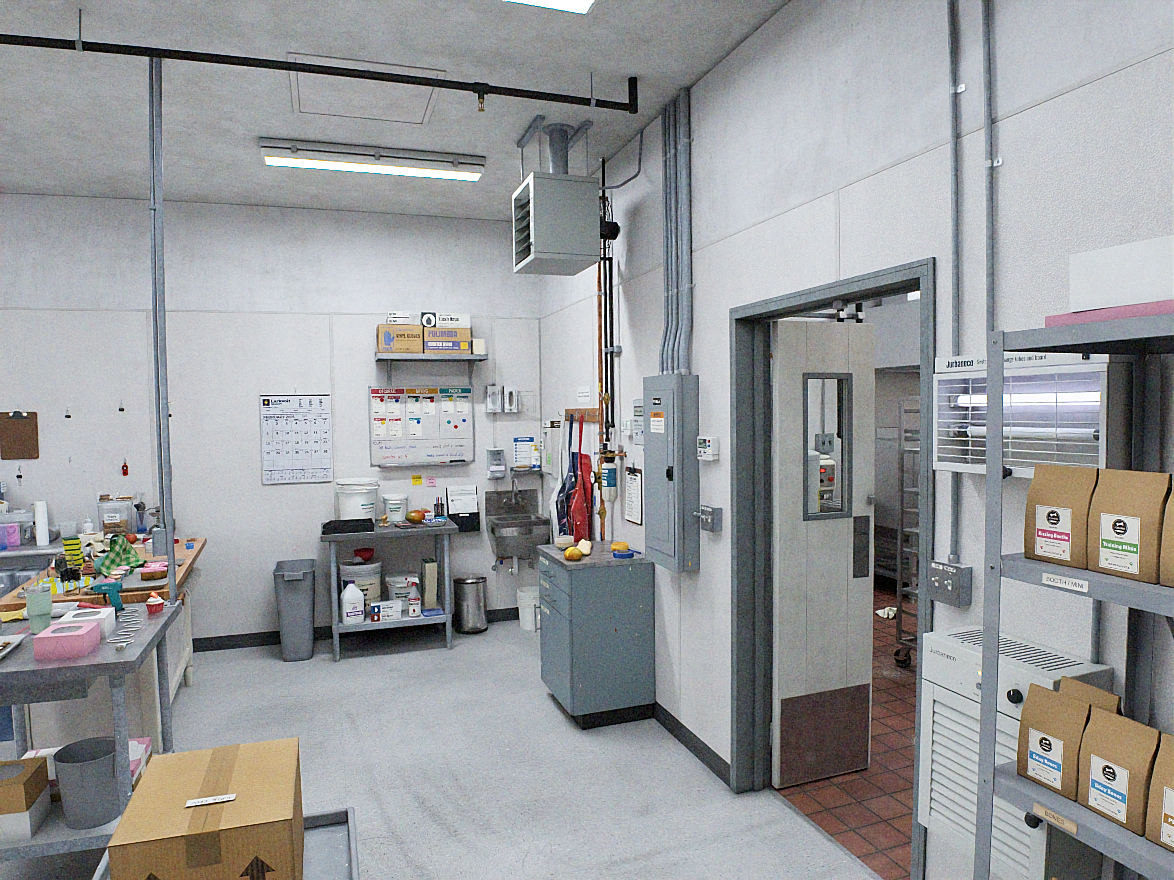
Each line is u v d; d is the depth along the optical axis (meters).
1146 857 1.081
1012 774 1.360
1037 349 1.389
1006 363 1.726
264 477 5.272
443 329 5.385
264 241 5.225
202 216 5.082
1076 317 1.257
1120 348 1.469
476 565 5.833
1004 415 1.858
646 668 3.963
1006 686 1.646
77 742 2.573
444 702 4.257
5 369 4.717
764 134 2.850
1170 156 1.450
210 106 3.476
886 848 2.741
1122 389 1.505
